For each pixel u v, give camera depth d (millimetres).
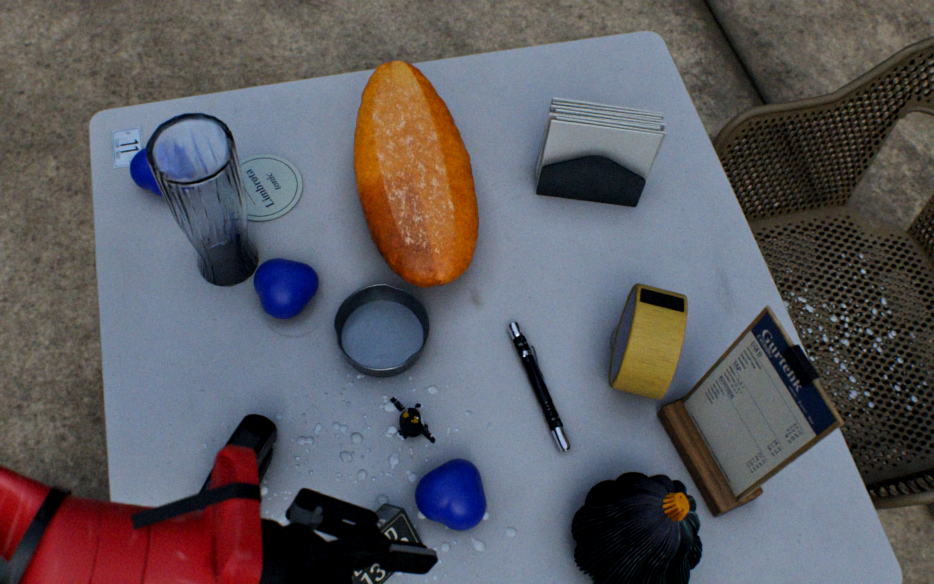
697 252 1022
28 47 2074
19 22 2109
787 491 894
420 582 835
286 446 890
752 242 1032
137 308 952
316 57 2102
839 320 1337
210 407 905
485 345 953
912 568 1609
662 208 1048
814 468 907
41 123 1973
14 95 2006
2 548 489
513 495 878
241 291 968
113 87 2030
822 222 1415
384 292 956
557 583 841
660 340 848
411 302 952
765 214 1396
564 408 924
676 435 895
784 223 1401
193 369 923
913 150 2067
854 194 1997
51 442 1636
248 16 2153
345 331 948
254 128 1071
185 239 995
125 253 983
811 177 1362
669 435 912
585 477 891
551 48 1156
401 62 1005
